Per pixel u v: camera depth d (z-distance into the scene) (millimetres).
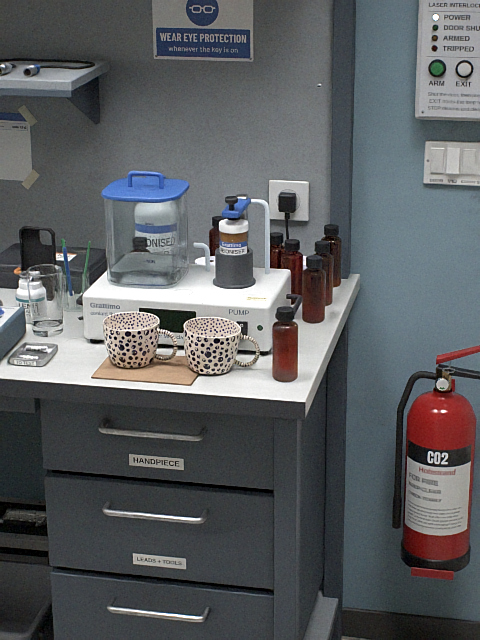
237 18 2735
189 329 2382
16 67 2747
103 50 2818
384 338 2939
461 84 2673
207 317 2397
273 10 2716
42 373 2366
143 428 2392
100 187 2922
